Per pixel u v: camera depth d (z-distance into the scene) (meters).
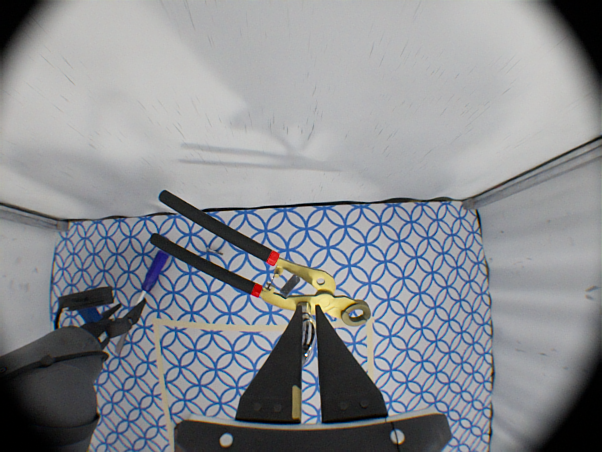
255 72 0.156
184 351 0.429
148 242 0.489
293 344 0.126
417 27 0.113
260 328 0.455
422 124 0.232
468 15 0.095
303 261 0.498
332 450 0.058
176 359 0.421
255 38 0.124
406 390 0.421
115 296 0.447
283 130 0.243
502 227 0.458
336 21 0.114
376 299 0.481
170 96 0.167
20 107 0.115
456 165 0.348
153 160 0.275
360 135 0.264
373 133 0.260
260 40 0.126
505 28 0.095
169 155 0.270
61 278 0.442
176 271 0.476
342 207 0.534
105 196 0.355
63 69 0.106
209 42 0.120
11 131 0.139
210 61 0.137
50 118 0.140
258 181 0.383
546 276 0.323
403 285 0.491
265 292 0.211
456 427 0.386
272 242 0.505
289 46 0.133
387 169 0.362
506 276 0.440
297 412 0.081
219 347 0.438
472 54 0.125
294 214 0.524
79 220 0.916
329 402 0.084
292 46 0.133
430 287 0.492
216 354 0.433
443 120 0.217
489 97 0.166
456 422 0.391
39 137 0.161
